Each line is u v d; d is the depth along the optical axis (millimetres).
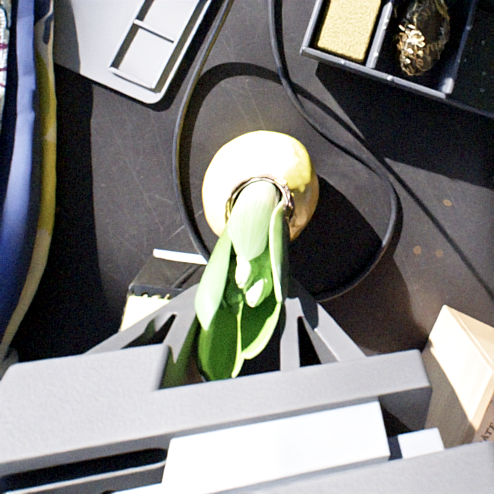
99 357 77
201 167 227
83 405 69
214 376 98
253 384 74
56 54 213
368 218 245
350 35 220
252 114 233
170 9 224
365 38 222
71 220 214
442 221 253
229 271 126
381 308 244
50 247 212
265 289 113
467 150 258
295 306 117
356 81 246
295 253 236
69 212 214
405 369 78
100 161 218
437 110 255
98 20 217
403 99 251
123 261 218
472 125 259
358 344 241
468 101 246
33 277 199
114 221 218
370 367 78
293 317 113
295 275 235
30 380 72
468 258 256
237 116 232
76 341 213
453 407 205
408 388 75
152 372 75
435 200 253
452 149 256
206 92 229
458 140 257
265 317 114
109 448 65
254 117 234
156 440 66
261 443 67
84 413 68
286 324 111
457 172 256
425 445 73
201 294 101
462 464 64
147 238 221
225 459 65
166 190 223
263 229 125
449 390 213
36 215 199
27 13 200
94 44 216
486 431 214
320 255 238
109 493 70
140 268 220
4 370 190
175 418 68
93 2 217
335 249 240
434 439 74
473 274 256
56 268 212
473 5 219
